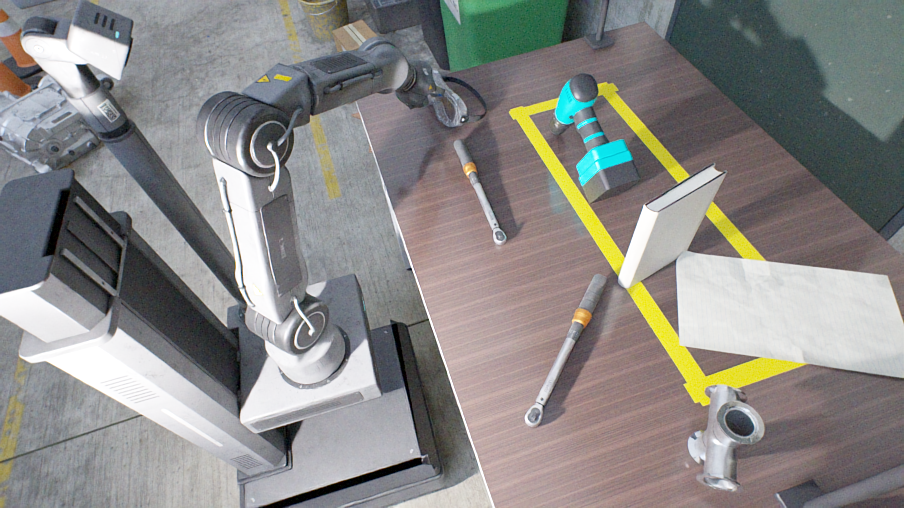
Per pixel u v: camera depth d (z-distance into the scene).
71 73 0.672
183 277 1.986
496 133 1.210
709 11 1.536
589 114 1.009
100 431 1.644
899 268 0.912
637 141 1.155
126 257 0.792
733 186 1.054
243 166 0.687
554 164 1.133
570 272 0.961
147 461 1.575
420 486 1.329
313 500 1.254
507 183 1.111
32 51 0.633
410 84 0.993
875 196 1.218
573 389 0.828
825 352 0.831
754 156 1.099
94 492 1.534
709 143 1.133
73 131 2.388
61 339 0.695
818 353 0.831
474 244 1.019
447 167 1.155
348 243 2.021
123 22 0.671
